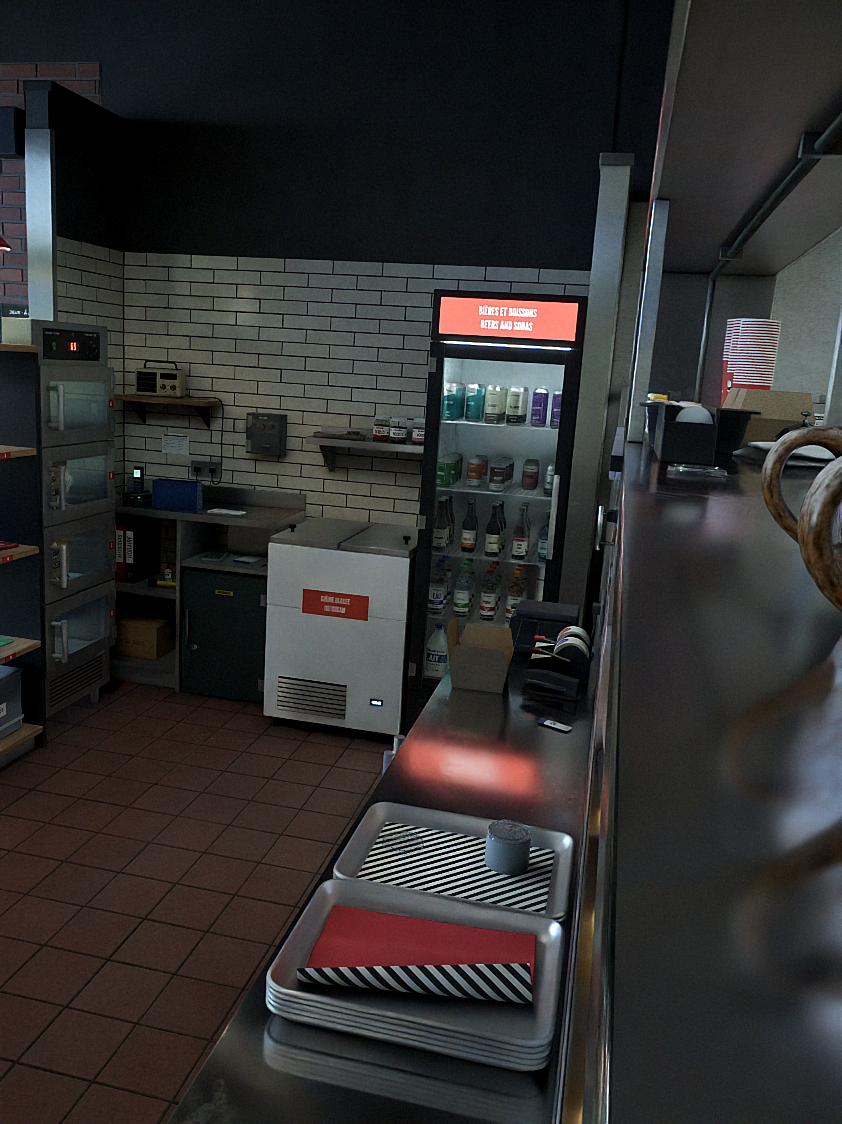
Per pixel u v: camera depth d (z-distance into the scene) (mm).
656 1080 132
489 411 3772
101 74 4448
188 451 4709
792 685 312
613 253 3412
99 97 4469
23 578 3683
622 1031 141
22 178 4638
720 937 167
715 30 733
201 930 2687
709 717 277
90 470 4129
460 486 4002
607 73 3937
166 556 4859
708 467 1120
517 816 1570
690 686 304
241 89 4303
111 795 3455
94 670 4204
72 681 4038
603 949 164
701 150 1110
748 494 863
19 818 3253
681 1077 133
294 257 4397
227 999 2402
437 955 1125
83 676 4119
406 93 4139
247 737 4058
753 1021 145
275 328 4486
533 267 4157
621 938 165
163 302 4591
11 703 3683
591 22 3914
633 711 278
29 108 3929
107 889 2855
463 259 4220
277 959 1074
